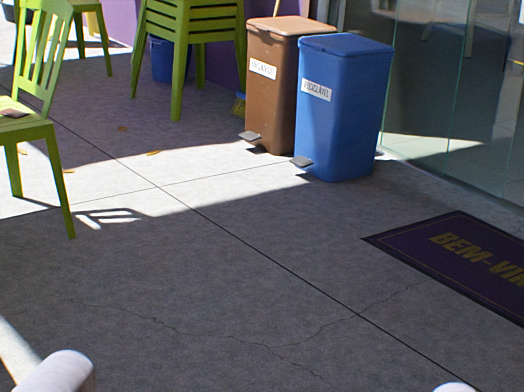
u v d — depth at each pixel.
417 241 3.505
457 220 3.731
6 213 3.448
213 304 2.934
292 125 4.269
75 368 0.238
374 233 3.556
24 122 3.105
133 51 4.861
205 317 2.852
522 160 4.544
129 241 3.314
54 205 3.556
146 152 4.199
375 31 7.240
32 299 2.859
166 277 3.079
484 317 2.987
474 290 3.154
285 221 3.596
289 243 3.410
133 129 4.490
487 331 2.901
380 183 4.070
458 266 3.325
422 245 3.473
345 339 2.794
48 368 0.231
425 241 3.510
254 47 4.234
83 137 4.324
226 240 3.390
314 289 3.085
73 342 2.648
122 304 2.883
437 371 2.659
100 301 2.888
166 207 3.629
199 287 3.033
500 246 3.521
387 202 3.867
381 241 3.479
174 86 4.600
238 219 3.577
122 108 4.796
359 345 2.767
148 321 2.800
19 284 2.942
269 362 2.641
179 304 2.915
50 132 3.126
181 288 3.016
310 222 3.606
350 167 4.056
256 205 3.722
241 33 4.756
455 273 3.269
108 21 6.282
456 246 3.489
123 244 3.286
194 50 5.497
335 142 3.941
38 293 2.898
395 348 2.765
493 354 2.769
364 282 3.162
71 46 5.991
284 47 4.071
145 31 4.798
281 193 3.865
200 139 4.428
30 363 2.523
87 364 0.249
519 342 2.848
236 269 3.177
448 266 3.319
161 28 4.676
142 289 2.987
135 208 3.595
